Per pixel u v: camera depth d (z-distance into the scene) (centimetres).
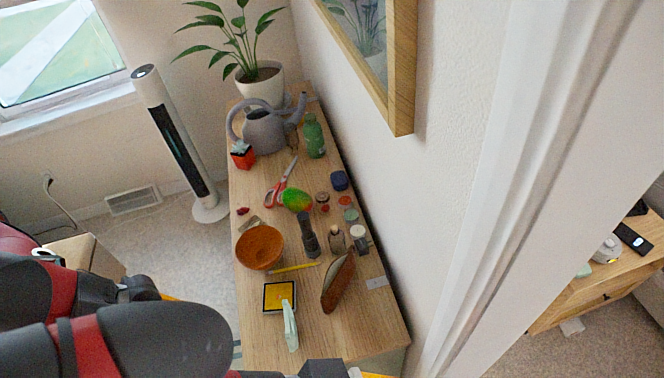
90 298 39.2
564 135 17.0
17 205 196.8
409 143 45.4
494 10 20.3
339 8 56.4
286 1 155.4
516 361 130.8
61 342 16.9
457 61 27.2
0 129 162.8
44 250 42.1
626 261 98.1
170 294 172.7
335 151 108.3
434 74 32.2
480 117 26.2
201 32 156.0
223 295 169.4
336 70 84.0
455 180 34.2
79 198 206.3
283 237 89.3
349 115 83.3
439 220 41.6
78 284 39.8
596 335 131.2
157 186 215.0
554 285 34.8
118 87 170.4
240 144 103.9
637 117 16.8
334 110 106.2
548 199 20.6
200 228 199.9
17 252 38.2
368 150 72.5
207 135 199.1
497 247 26.7
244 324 74.9
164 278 179.7
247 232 85.5
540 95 16.9
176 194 221.4
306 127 99.5
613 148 18.4
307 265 82.4
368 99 60.7
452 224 37.8
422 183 44.4
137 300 44.7
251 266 81.9
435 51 30.5
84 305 37.6
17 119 167.5
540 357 130.0
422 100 37.0
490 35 21.7
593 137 17.1
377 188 73.5
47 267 38.2
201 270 180.6
